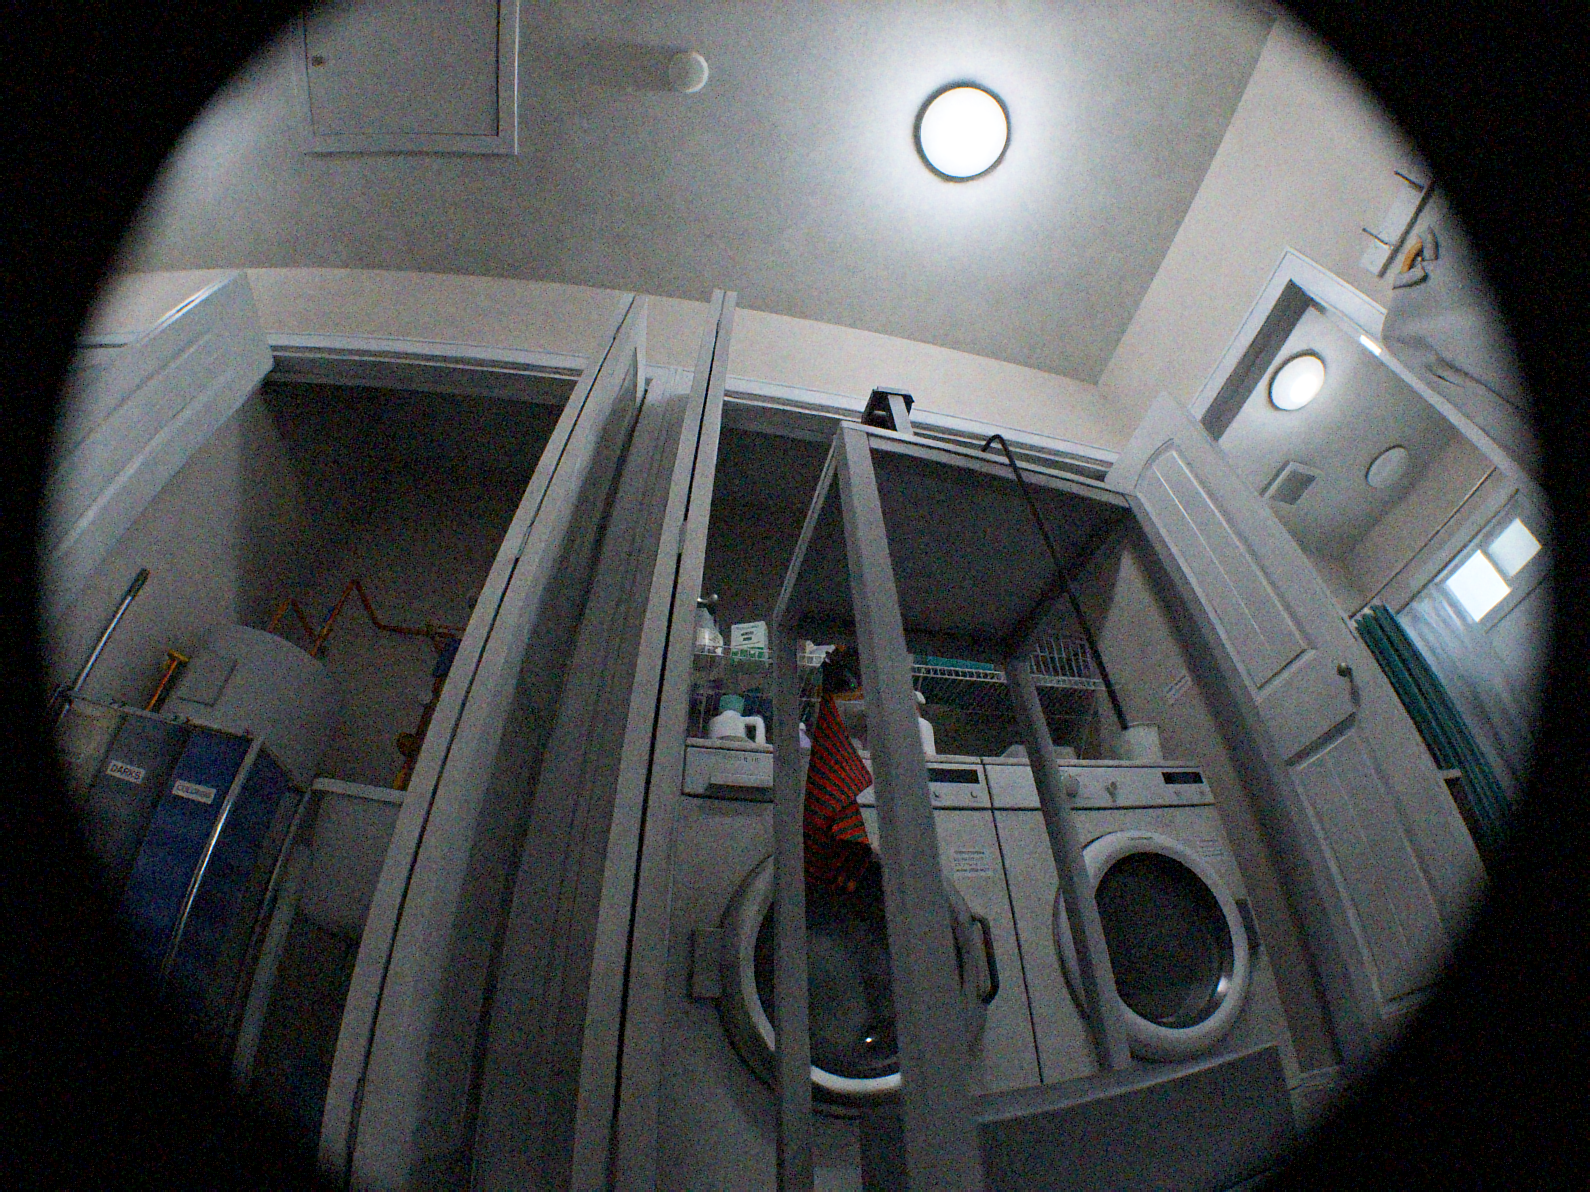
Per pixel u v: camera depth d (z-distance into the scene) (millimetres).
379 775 1753
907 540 836
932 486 765
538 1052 658
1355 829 998
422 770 623
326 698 1538
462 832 621
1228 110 1655
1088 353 2443
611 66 1624
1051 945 1092
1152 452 1817
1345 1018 349
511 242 2041
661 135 1806
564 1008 704
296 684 1437
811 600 925
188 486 1417
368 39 1422
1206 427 1924
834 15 1538
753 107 1753
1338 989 366
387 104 1600
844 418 1886
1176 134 1749
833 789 1093
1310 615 1201
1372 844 950
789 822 716
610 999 478
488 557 2459
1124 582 2107
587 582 1259
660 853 579
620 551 1280
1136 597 2033
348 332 1708
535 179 1879
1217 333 1837
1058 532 829
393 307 1860
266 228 1844
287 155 1658
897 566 874
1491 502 2393
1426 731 2147
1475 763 1888
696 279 2202
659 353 1924
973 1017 938
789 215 2033
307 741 1443
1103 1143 314
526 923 767
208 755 920
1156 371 2160
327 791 1164
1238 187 1692
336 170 1741
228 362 1387
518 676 827
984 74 1663
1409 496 2966
